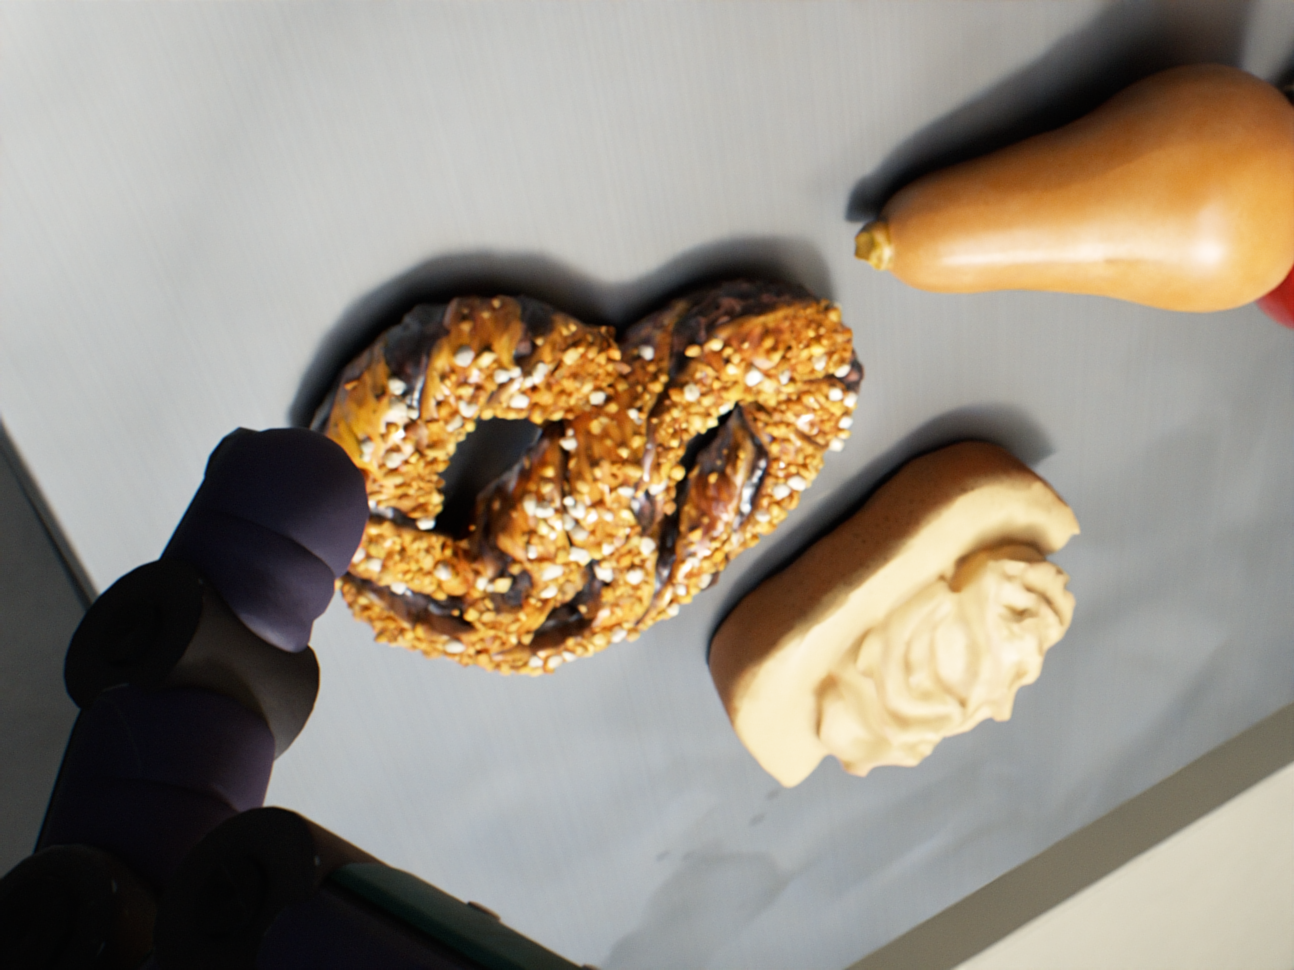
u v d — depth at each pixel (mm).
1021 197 550
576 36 468
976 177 552
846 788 770
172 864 142
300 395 491
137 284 444
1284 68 630
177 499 491
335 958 117
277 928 120
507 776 641
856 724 659
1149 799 1057
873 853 817
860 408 621
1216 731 932
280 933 120
